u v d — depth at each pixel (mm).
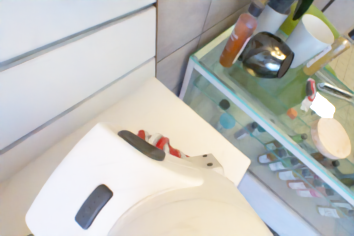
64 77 189
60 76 184
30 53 151
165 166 79
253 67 426
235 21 637
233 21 617
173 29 337
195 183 75
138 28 229
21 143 204
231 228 52
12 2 116
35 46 146
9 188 220
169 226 51
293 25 1065
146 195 73
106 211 74
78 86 214
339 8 1980
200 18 397
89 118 279
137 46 253
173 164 88
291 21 1078
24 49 141
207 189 73
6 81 146
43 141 231
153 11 230
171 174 75
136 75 305
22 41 136
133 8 200
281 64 389
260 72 426
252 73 447
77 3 149
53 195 77
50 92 188
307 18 517
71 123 252
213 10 423
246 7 627
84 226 72
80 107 244
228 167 333
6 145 189
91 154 79
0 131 172
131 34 226
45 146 241
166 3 270
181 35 380
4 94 152
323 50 522
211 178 90
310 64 563
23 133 196
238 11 585
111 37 203
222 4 441
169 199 65
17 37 132
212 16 442
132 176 75
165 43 349
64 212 76
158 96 344
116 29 201
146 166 76
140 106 323
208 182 83
